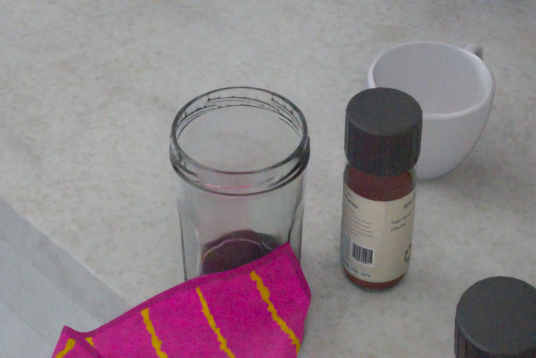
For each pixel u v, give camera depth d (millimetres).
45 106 856
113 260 728
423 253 732
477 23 945
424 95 815
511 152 812
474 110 740
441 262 726
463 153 763
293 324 672
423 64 808
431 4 968
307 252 733
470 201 771
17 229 776
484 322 529
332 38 927
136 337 674
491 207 766
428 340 675
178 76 886
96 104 858
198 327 680
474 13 957
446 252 733
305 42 923
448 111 811
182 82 880
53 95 867
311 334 679
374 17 952
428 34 932
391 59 798
